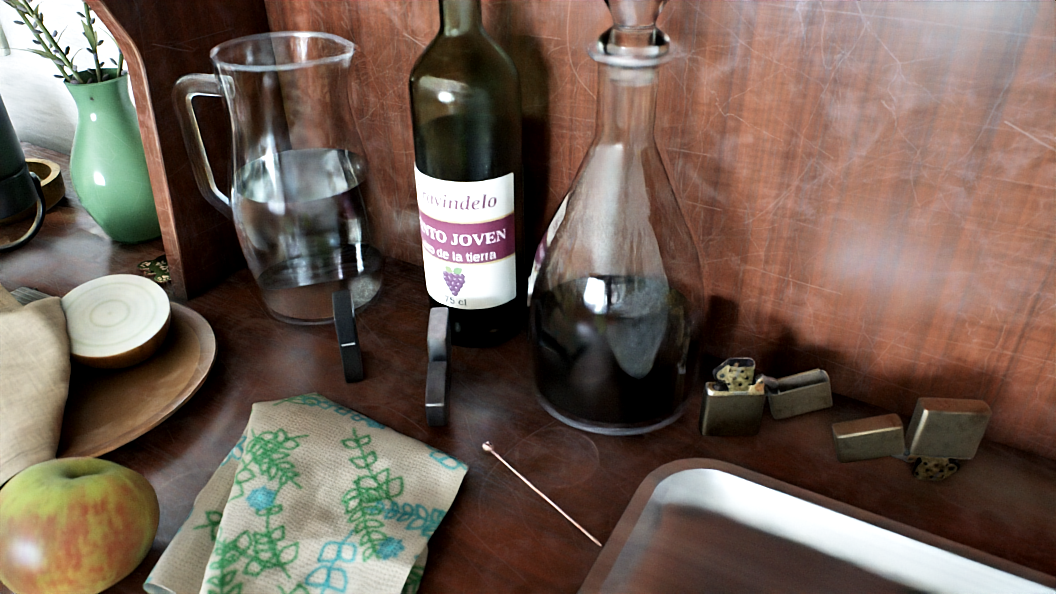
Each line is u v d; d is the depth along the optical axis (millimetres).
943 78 403
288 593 388
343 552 400
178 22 560
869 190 450
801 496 418
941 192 430
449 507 434
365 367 557
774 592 391
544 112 537
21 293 629
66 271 678
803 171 464
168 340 571
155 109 562
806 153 458
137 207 688
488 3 518
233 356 570
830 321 503
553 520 436
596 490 455
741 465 471
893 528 399
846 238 471
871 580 397
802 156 460
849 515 407
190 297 635
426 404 476
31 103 941
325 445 450
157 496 454
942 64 400
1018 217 417
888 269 467
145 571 409
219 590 378
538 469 470
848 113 435
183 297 636
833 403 519
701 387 534
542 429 500
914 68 407
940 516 436
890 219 452
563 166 551
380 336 590
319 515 418
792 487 424
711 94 470
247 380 546
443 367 498
